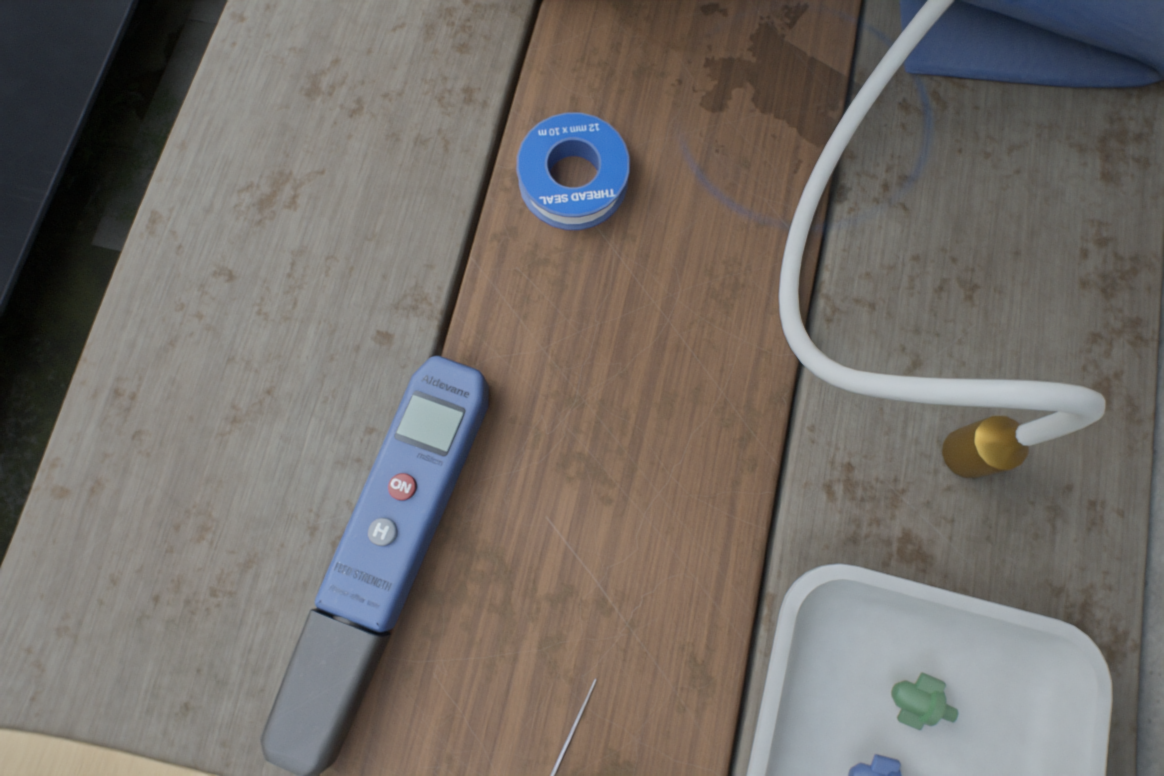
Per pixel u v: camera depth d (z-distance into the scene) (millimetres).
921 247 322
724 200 327
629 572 291
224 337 313
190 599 288
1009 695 279
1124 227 325
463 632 286
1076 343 313
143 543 293
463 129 335
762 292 318
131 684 281
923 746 275
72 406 306
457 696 281
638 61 343
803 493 298
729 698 281
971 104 339
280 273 319
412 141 333
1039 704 277
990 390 203
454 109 337
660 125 336
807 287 318
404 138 334
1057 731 269
